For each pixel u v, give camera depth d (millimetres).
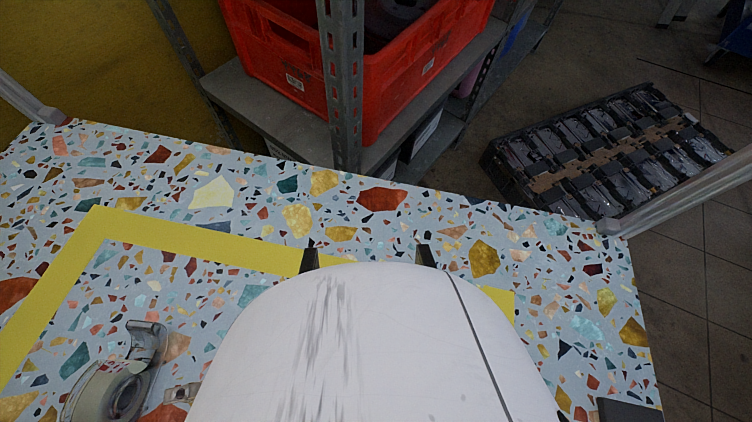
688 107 1678
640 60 1844
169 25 648
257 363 53
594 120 1393
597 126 1377
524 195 1208
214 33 760
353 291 63
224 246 377
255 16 594
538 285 382
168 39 661
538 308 368
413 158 1218
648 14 2082
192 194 407
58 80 579
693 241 1295
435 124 1233
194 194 408
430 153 1241
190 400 274
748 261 1269
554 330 358
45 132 436
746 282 1226
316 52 569
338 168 596
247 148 1079
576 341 354
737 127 1630
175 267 362
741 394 1038
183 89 777
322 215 406
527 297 374
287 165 439
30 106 422
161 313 338
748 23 1608
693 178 324
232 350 60
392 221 409
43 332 323
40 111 430
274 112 730
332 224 401
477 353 54
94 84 625
